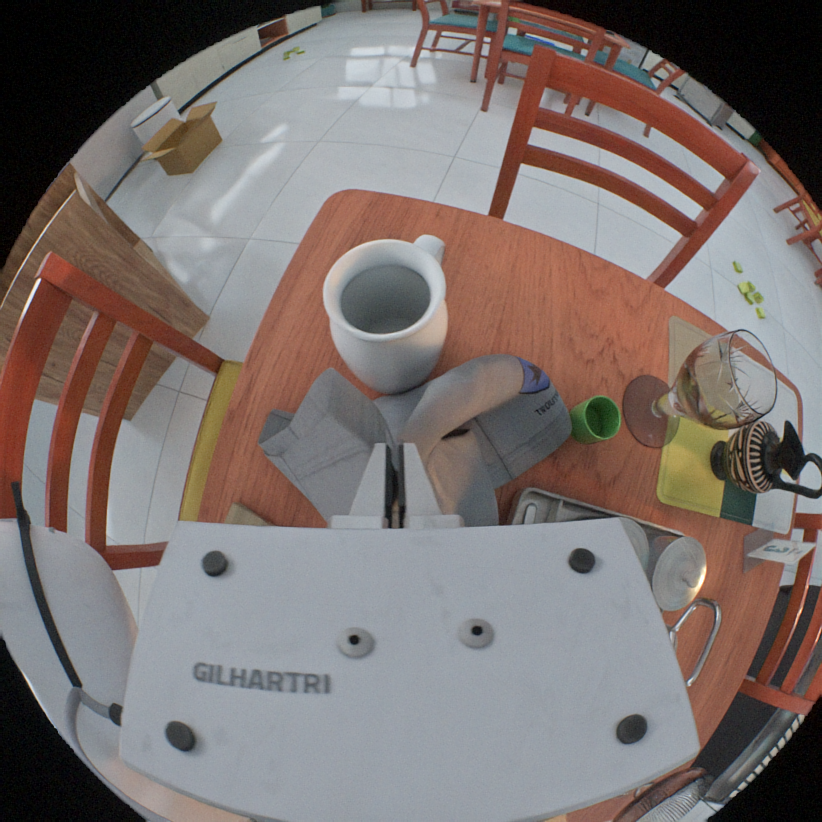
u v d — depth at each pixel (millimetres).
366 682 56
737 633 337
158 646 54
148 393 1085
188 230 1153
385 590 71
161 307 872
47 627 55
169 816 51
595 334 362
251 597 67
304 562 75
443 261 364
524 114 400
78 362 334
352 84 1261
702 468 353
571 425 334
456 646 62
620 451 352
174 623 59
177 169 1139
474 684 56
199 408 1093
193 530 78
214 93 1277
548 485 347
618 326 364
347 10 1494
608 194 1215
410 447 138
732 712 741
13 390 225
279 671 56
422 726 50
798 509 1125
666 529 321
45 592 61
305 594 69
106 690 67
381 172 1188
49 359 565
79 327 616
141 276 714
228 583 68
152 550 552
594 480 349
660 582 262
